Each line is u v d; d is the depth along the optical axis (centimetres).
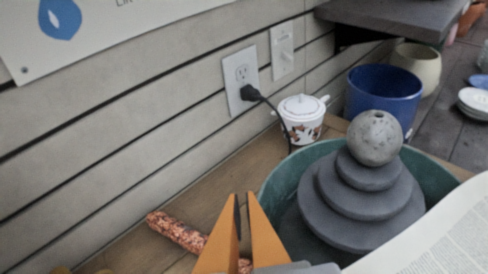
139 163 43.9
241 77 52.7
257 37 52.7
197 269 10.8
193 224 47.2
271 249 11.7
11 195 30.5
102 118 36.6
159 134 44.8
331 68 78.7
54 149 33.0
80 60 31.7
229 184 53.8
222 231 14.1
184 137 48.9
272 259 10.9
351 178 29.4
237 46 50.0
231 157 59.8
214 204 50.3
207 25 43.6
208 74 47.6
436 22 48.9
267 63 58.9
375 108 65.3
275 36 55.2
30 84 28.3
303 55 66.1
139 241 45.0
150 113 42.1
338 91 87.5
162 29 38.3
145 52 37.8
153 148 44.9
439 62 82.5
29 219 33.1
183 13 39.2
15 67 26.3
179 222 44.3
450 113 86.3
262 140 63.2
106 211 42.2
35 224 34.0
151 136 43.8
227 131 56.5
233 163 58.3
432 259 27.0
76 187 37.0
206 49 45.3
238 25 48.2
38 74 28.3
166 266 41.1
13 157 29.7
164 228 43.8
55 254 37.6
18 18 24.9
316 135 58.4
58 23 27.9
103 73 34.5
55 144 32.9
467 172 48.9
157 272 40.3
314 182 36.8
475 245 28.2
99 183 39.6
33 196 32.7
